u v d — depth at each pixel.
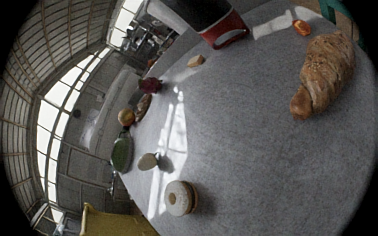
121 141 0.455
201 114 0.190
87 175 1.882
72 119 1.906
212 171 0.130
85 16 1.079
